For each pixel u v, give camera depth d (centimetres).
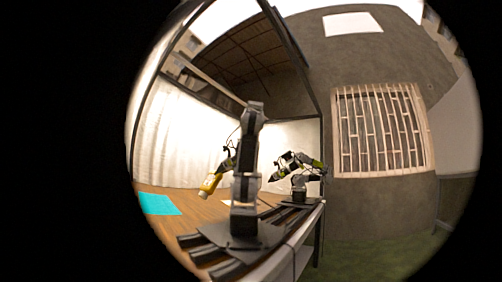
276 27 39.2
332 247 111.2
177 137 68.8
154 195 30.8
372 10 231.4
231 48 148.9
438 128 95.8
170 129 62.2
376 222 120.4
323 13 280.2
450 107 71.0
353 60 197.4
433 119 104.7
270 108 221.2
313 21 276.2
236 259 16.8
